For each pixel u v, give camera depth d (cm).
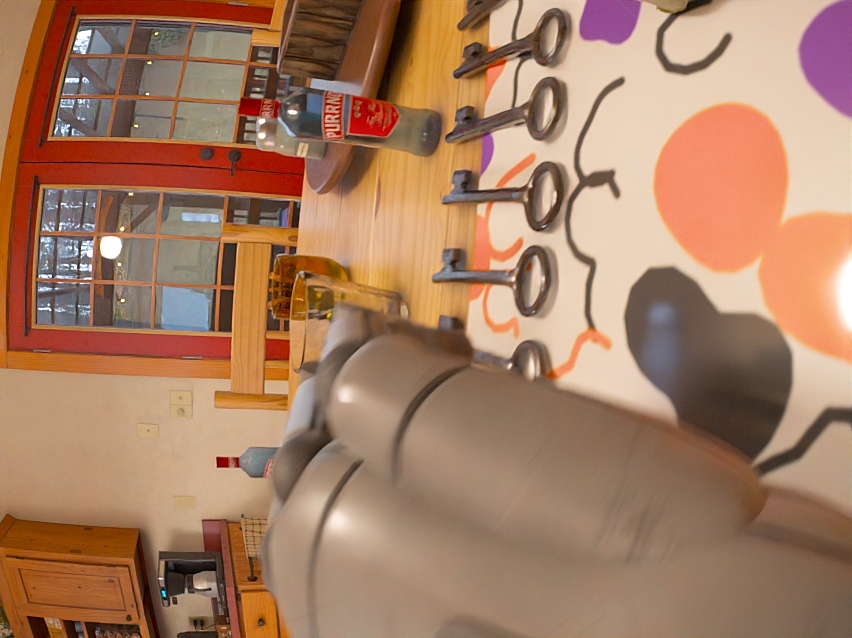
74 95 184.7
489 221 29.9
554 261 24.0
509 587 5.4
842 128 10.2
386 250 48.0
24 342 190.7
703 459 5.2
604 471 5.3
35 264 188.6
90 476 210.9
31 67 169.5
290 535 7.5
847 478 10.1
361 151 58.6
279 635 198.7
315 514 7.1
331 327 10.5
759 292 13.6
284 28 60.3
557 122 23.0
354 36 51.5
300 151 58.5
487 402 6.3
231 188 224.7
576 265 22.5
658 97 17.3
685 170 16.4
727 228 14.8
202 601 241.0
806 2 10.4
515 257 27.2
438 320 34.3
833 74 10.1
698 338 16.0
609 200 20.4
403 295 43.4
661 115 17.3
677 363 16.9
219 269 228.5
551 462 5.6
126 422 217.0
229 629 215.4
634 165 18.9
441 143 37.4
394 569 6.1
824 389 11.2
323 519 7.0
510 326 27.5
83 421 207.5
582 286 22.1
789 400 12.4
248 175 227.0
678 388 16.7
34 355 192.2
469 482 6.0
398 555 6.2
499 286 28.7
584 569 5.1
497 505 5.8
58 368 198.3
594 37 20.6
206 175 218.8
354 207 59.8
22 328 189.6
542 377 23.6
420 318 39.8
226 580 187.6
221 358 234.4
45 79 175.7
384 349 7.3
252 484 246.6
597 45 20.4
